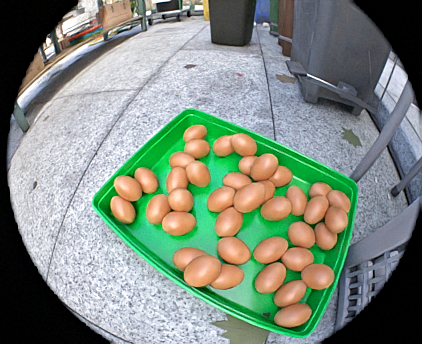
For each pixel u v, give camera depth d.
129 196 0.306
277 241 0.262
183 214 0.297
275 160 0.325
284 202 0.298
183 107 0.544
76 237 0.287
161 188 0.370
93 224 0.312
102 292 0.226
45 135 0.496
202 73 0.694
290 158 0.367
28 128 0.537
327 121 0.521
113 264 0.266
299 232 0.271
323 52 0.407
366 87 0.440
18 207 0.299
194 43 0.997
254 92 0.603
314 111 0.550
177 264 0.247
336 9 0.281
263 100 0.573
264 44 1.020
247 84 0.638
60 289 0.202
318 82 0.443
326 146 0.451
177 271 0.267
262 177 0.330
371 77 0.403
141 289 0.243
